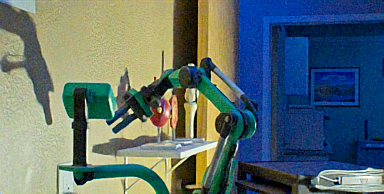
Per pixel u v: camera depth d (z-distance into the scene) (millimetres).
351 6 4666
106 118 1127
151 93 1411
